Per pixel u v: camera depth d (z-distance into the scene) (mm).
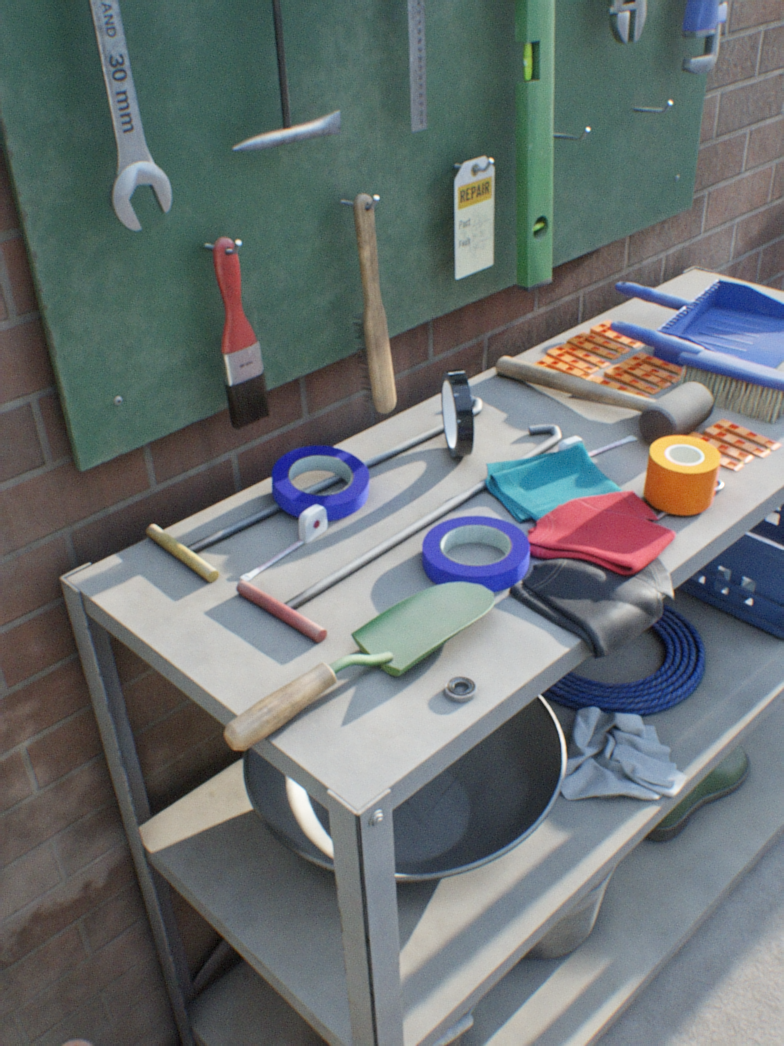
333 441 1479
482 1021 1661
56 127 1001
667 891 1847
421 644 1081
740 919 1932
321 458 1349
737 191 1998
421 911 1331
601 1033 1661
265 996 1709
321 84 1196
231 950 1773
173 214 1126
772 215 2131
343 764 961
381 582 1186
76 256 1066
